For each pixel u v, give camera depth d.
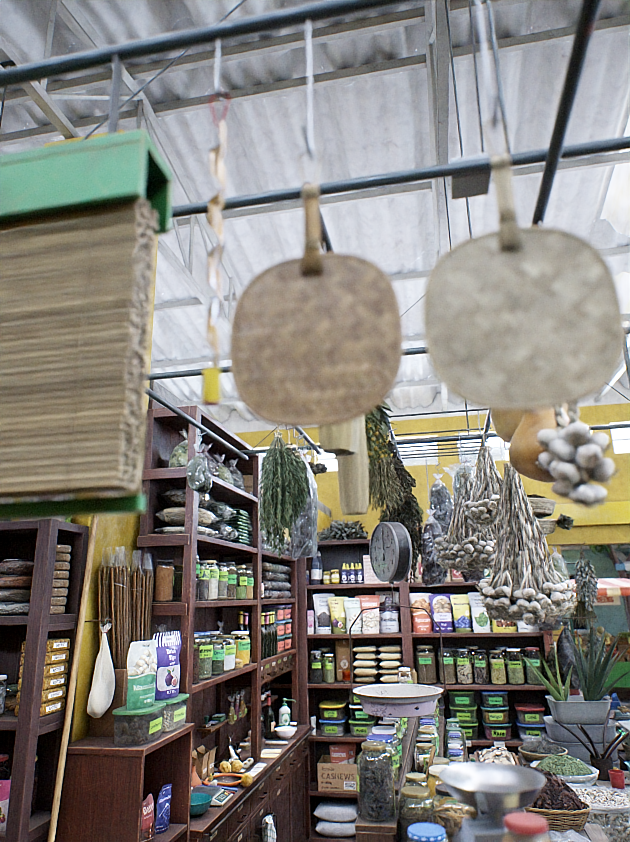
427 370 8.147
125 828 2.317
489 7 1.318
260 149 4.975
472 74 4.400
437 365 0.691
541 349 0.674
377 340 0.718
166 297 6.766
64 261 0.829
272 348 0.743
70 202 0.827
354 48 4.247
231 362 0.747
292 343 0.739
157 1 3.933
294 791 4.496
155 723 2.525
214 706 3.969
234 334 0.759
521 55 4.297
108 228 0.829
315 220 0.775
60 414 0.767
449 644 5.170
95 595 2.781
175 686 2.806
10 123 4.913
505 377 0.674
